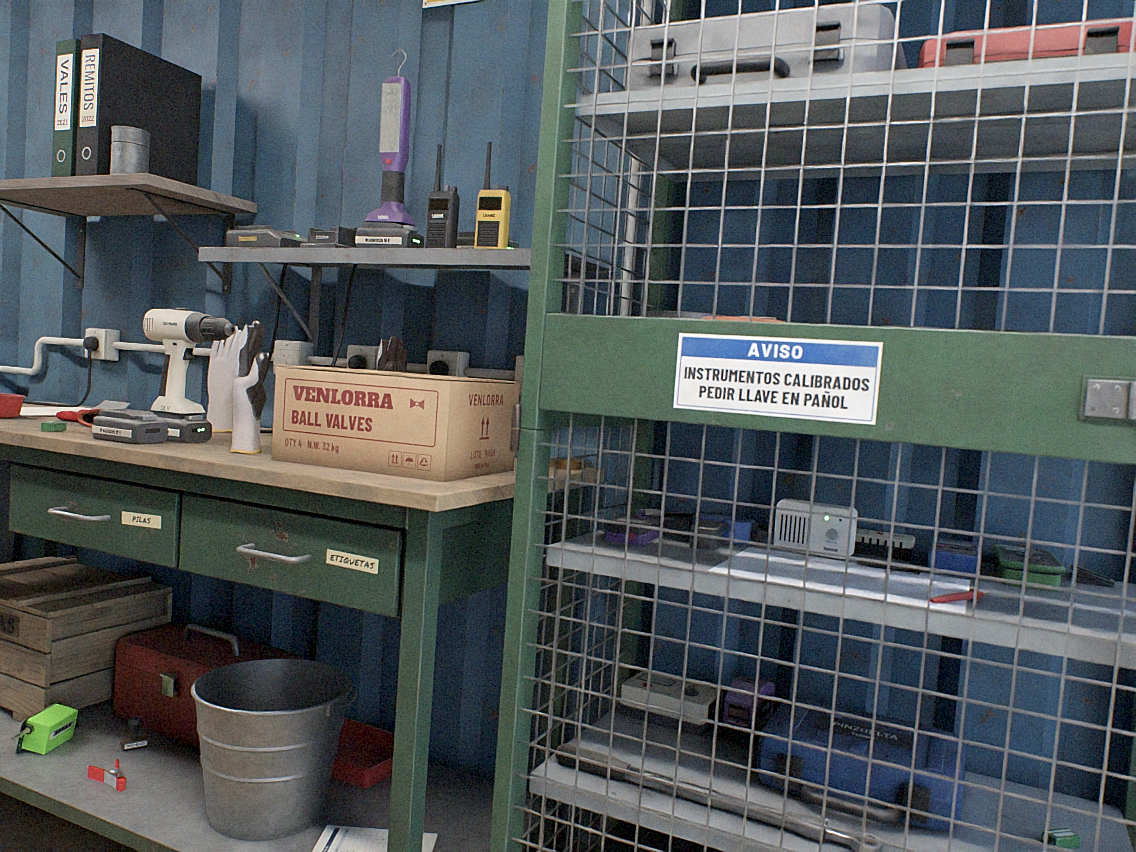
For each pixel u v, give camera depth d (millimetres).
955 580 1327
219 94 2259
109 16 2419
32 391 2598
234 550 1484
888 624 1152
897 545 1465
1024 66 1070
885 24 1228
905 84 1129
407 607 1336
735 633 1729
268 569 1452
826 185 1628
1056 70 1009
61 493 1674
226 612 2329
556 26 1265
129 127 1967
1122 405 972
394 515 1345
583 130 1814
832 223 1604
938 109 1268
